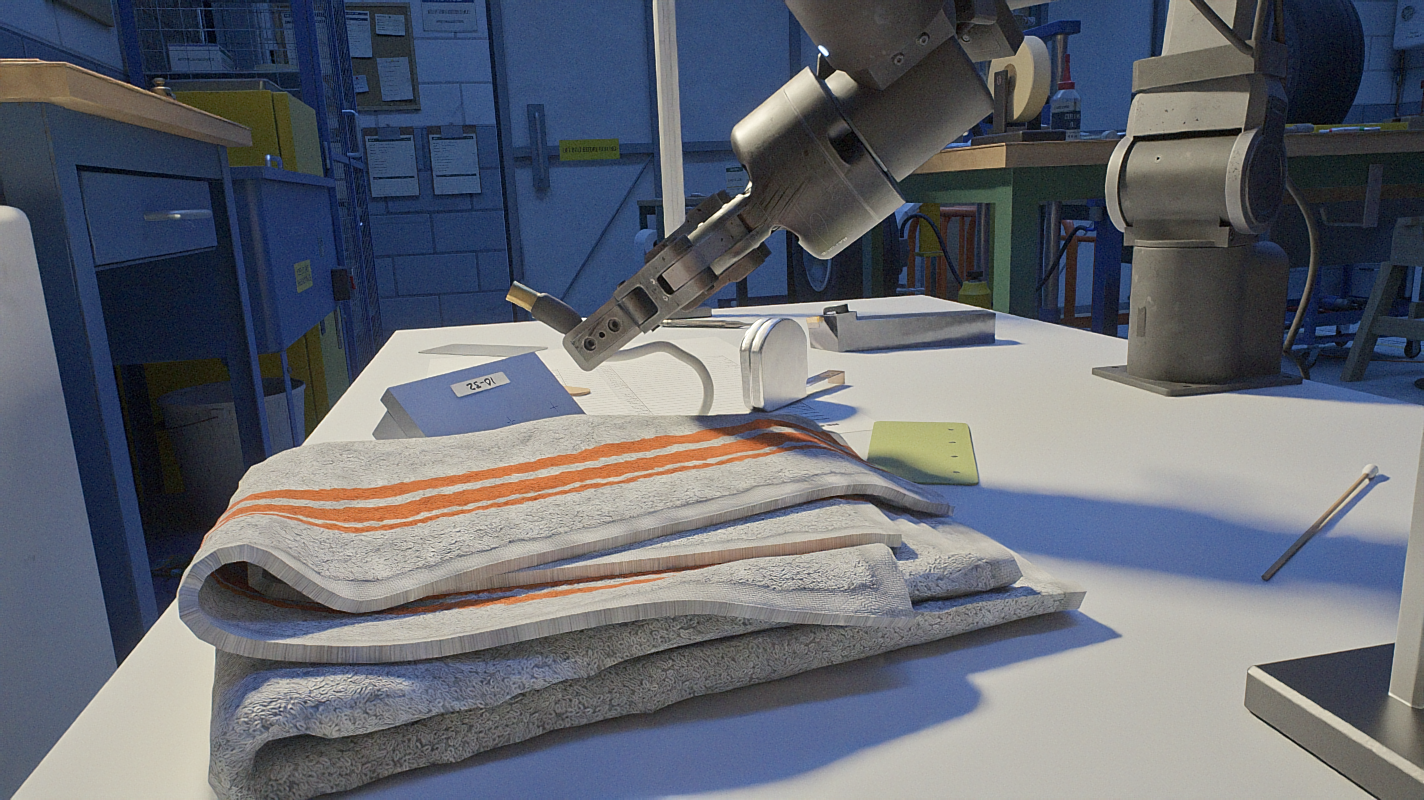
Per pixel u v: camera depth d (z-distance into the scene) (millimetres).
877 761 217
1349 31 1985
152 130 999
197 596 220
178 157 1081
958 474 423
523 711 228
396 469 351
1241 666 251
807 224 408
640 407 589
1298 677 222
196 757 230
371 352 3118
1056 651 263
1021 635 274
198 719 247
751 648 247
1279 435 468
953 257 3887
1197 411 522
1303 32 2002
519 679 223
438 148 4540
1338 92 2009
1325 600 287
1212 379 570
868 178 398
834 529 296
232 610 238
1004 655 262
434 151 4538
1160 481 405
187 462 1883
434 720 224
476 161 4594
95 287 799
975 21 388
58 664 658
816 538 288
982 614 268
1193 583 303
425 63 4464
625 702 236
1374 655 230
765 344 547
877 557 262
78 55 2151
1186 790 202
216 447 1860
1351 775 201
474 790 212
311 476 333
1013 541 345
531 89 4652
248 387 1360
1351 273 4439
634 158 4843
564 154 4716
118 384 2151
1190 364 570
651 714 240
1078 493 395
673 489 317
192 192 1150
